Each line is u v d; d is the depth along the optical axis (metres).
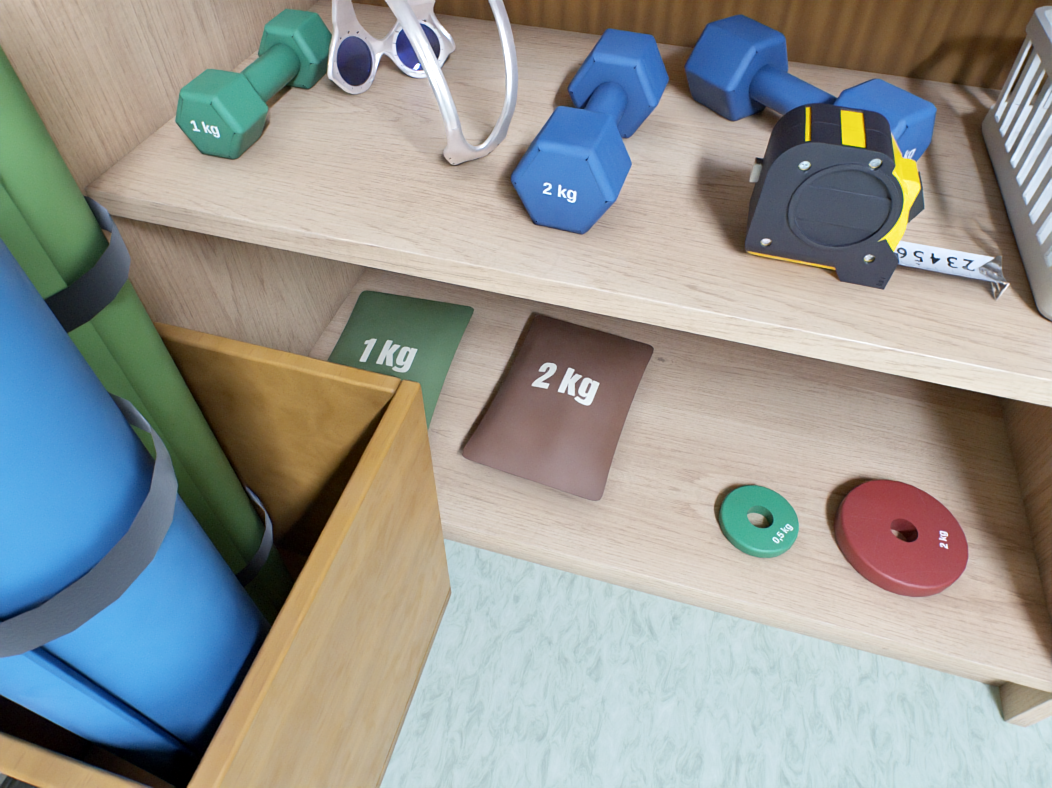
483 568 0.779
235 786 0.336
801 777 0.643
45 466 0.225
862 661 0.715
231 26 0.588
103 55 0.470
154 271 0.564
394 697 0.609
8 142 0.309
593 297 0.422
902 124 0.436
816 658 0.716
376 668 0.533
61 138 0.453
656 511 0.716
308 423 0.543
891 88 0.461
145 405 0.436
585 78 0.504
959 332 0.397
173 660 0.328
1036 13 0.480
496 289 0.440
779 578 0.668
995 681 0.692
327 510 0.655
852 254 0.408
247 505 0.597
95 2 0.455
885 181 0.369
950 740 0.666
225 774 0.324
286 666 0.365
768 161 0.394
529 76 0.599
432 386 0.797
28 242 0.324
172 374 0.461
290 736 0.392
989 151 0.520
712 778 0.642
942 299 0.415
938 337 0.394
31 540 0.232
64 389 0.230
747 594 0.657
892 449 0.772
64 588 0.253
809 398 0.820
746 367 0.852
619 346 0.823
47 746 0.576
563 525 0.704
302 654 0.383
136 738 0.343
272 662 0.356
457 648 0.719
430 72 0.426
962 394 0.828
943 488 0.739
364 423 0.519
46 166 0.333
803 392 0.826
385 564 0.496
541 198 0.436
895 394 0.826
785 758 0.654
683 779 0.641
